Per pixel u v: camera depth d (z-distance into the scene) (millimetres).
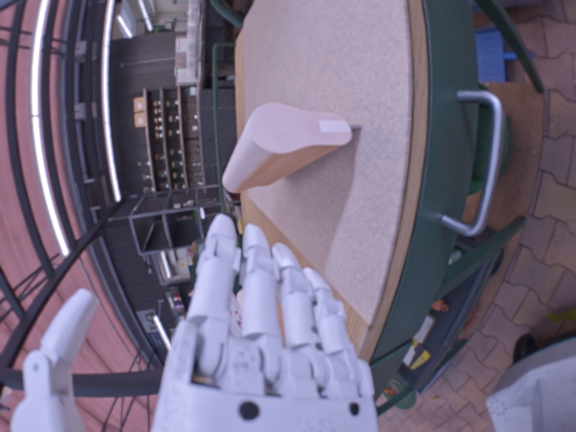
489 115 456
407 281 163
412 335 223
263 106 107
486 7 126
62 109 2878
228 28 1764
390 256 127
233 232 108
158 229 2695
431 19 89
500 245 305
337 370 70
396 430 1121
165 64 3438
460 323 367
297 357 66
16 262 2036
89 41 2030
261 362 60
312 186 205
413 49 88
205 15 1244
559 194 364
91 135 2633
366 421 54
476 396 614
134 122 3623
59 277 1421
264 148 106
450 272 238
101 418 2933
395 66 93
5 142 1718
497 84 398
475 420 571
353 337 175
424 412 911
